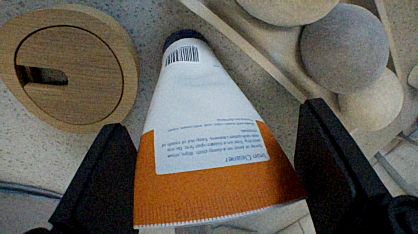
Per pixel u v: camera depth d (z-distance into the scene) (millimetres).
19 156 174
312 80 193
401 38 186
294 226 463
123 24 129
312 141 58
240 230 393
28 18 95
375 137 310
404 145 352
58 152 183
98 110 146
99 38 115
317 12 86
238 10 139
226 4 134
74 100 135
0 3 101
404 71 222
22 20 95
